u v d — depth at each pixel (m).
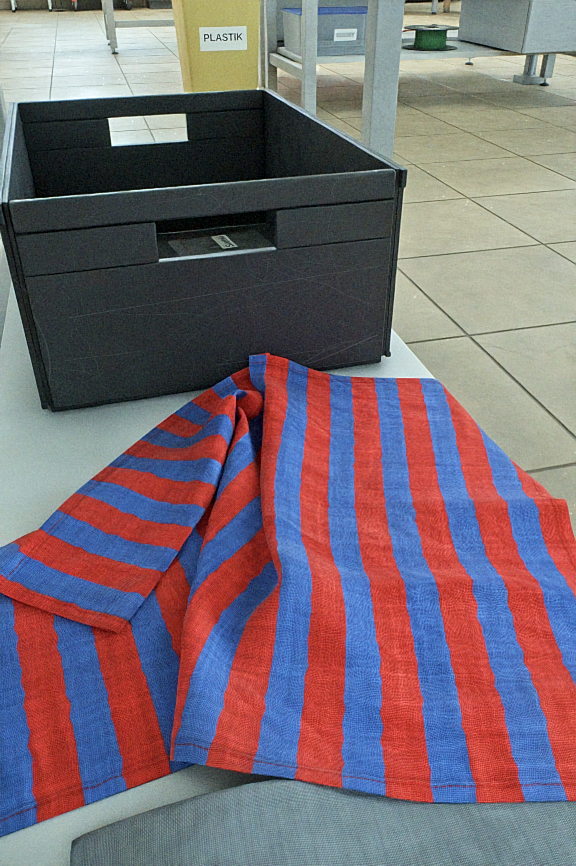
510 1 2.447
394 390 0.594
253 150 0.879
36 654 0.373
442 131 2.286
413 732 0.333
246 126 0.861
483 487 0.486
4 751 0.328
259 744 0.321
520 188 1.741
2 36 4.876
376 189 0.538
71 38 4.744
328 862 0.275
